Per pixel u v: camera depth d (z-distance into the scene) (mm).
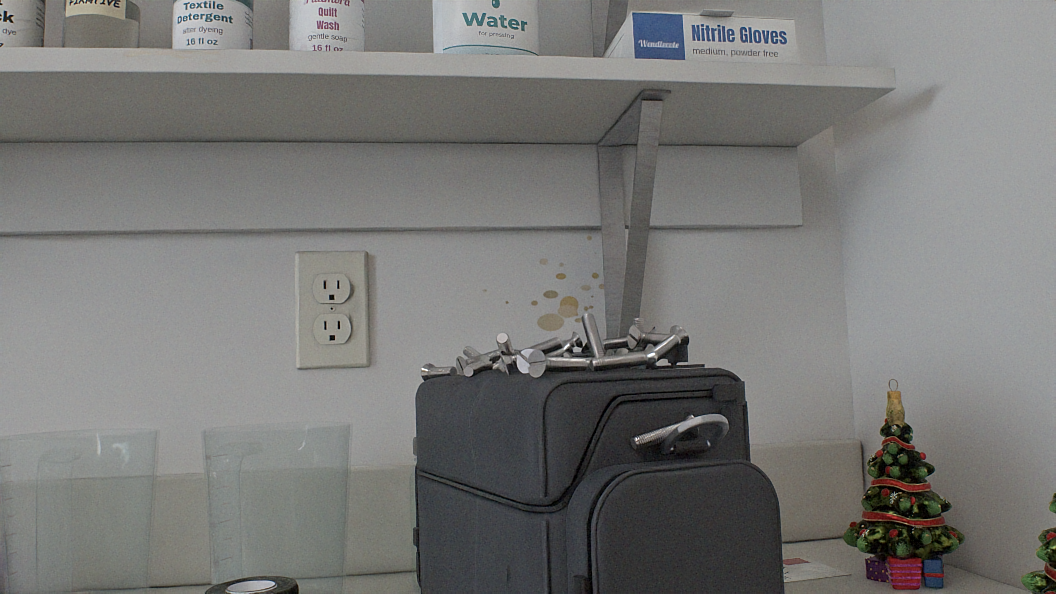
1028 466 626
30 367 749
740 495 415
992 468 666
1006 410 649
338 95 666
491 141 816
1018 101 628
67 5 667
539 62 647
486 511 471
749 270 872
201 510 741
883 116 809
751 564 413
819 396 871
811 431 865
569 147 833
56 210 747
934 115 730
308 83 636
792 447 838
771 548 419
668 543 395
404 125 753
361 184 795
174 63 601
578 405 421
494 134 793
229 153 778
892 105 793
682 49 707
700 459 434
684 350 482
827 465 842
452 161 812
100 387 757
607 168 834
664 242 860
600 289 844
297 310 788
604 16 850
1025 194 624
